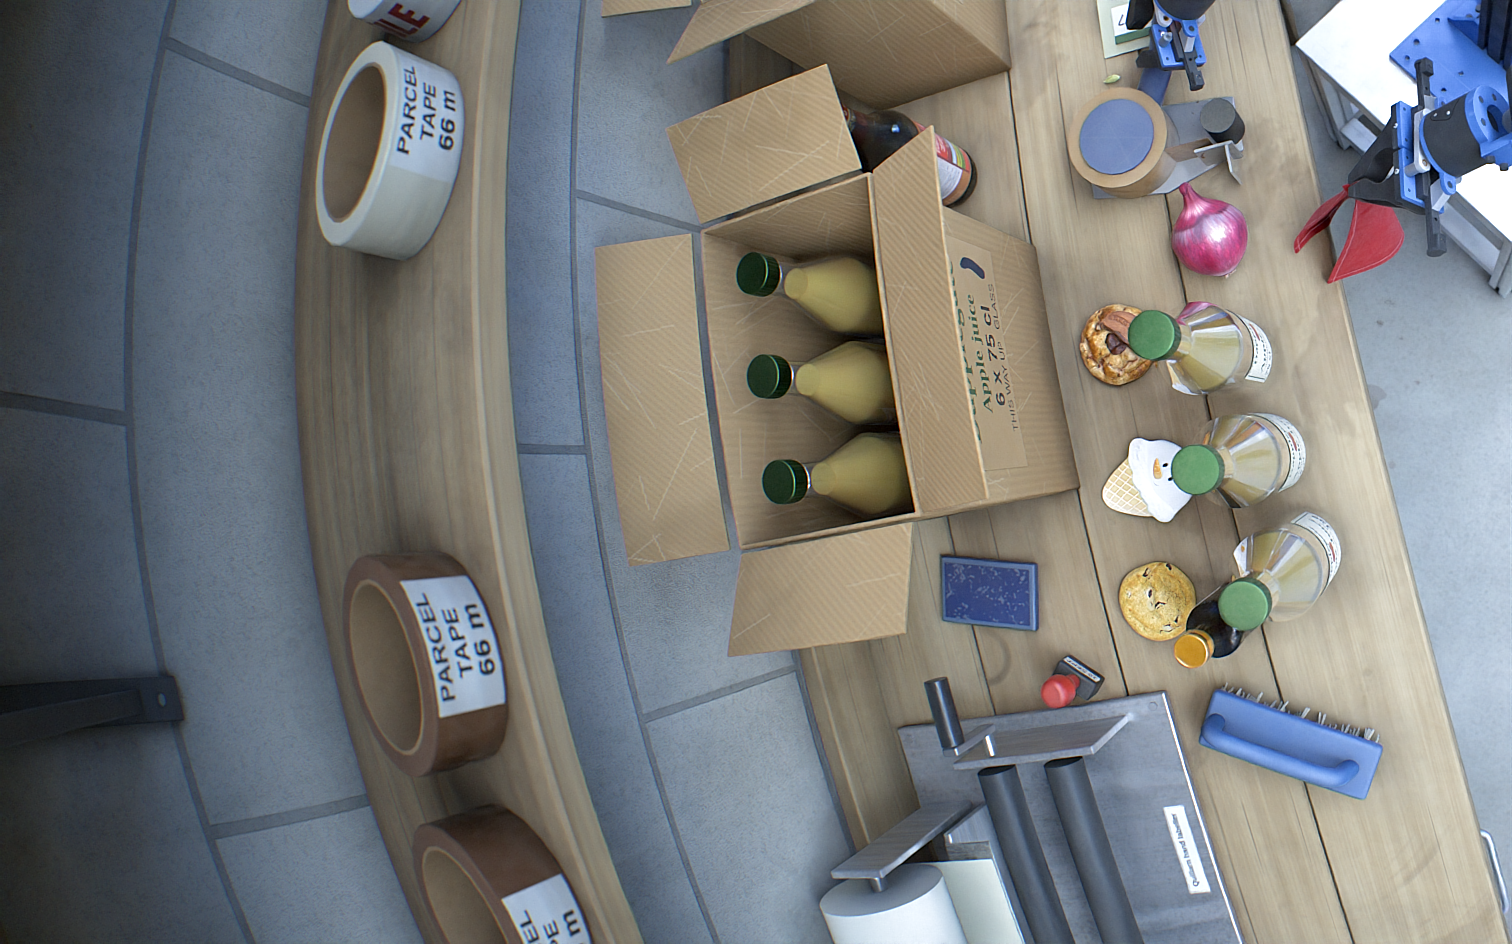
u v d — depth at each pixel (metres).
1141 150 0.883
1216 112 0.891
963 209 0.932
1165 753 0.838
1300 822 0.840
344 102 0.262
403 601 0.225
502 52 0.324
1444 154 0.701
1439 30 1.292
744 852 0.592
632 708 0.535
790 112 0.591
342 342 0.289
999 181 0.936
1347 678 0.863
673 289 0.591
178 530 0.156
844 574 0.555
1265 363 0.828
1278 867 0.832
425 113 0.278
